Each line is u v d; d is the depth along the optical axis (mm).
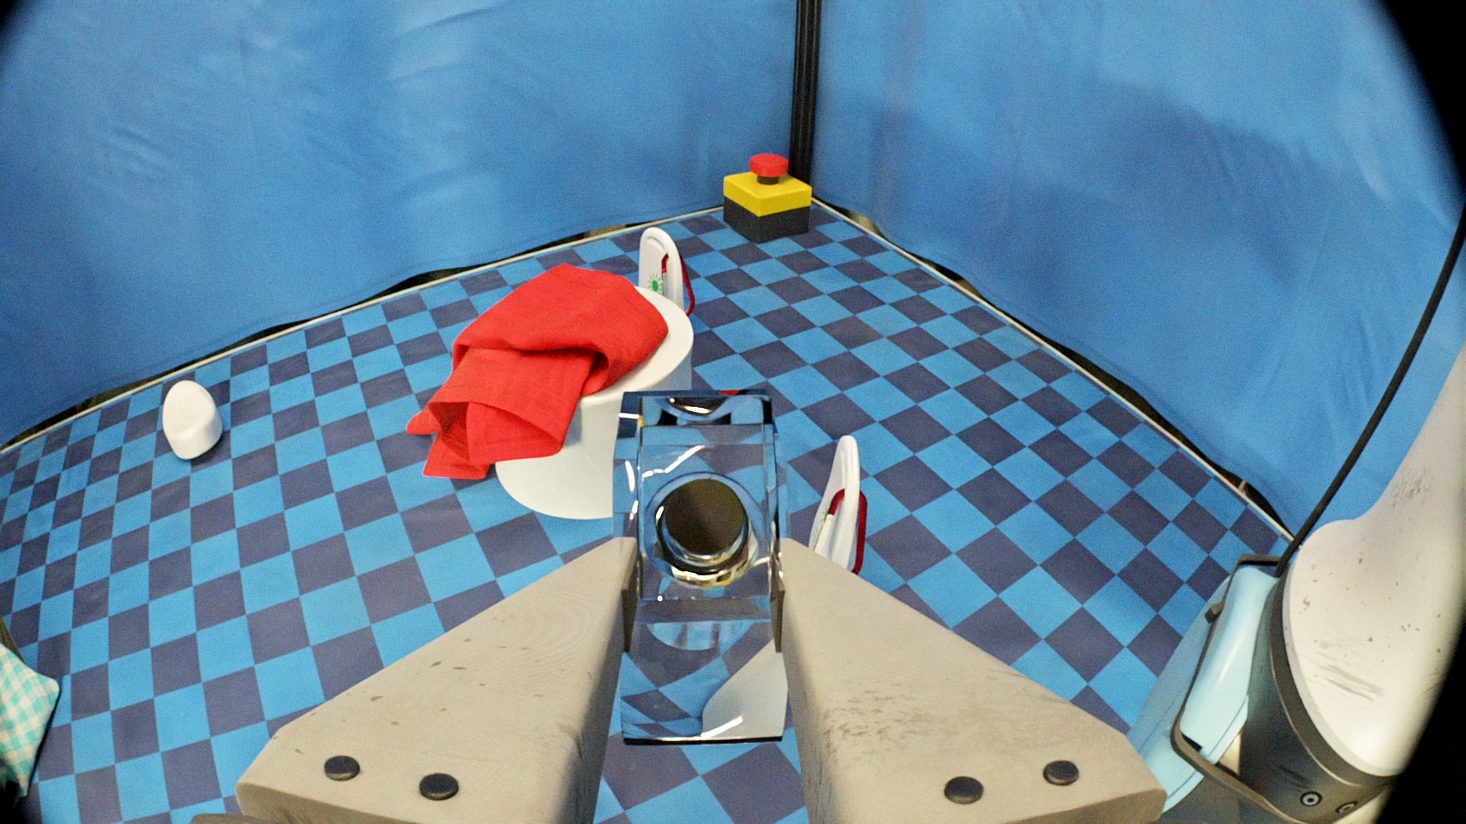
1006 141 601
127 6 383
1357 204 315
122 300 524
